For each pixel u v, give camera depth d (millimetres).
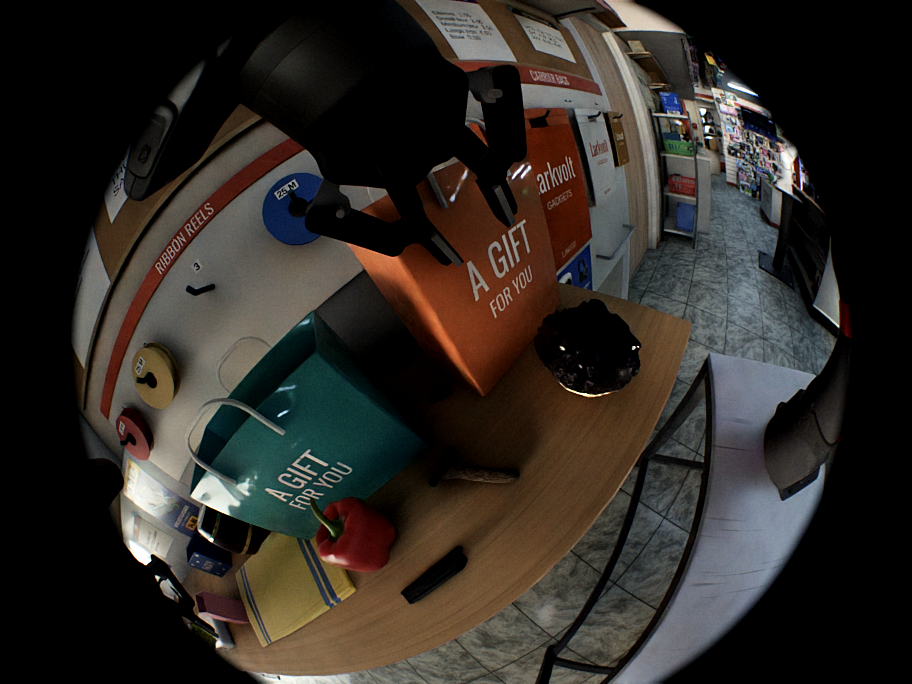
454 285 198
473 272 207
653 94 844
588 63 377
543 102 368
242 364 257
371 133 69
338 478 205
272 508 166
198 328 195
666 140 1030
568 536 148
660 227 1558
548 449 212
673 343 217
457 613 125
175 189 98
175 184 93
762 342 656
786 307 564
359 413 191
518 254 240
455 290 201
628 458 170
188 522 193
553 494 180
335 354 188
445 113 68
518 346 298
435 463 249
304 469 176
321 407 167
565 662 235
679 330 222
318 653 78
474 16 149
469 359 243
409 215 112
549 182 409
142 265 101
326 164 72
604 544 619
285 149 182
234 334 237
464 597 136
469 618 119
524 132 91
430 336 249
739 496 130
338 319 345
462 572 155
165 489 157
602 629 340
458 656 414
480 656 399
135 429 97
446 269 187
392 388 365
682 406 409
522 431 236
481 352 252
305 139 54
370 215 122
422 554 178
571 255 556
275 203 185
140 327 116
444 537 186
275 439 150
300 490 181
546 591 572
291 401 150
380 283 237
